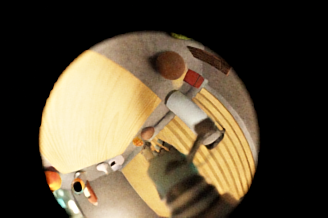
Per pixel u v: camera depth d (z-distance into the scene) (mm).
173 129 335
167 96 195
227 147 194
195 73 120
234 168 163
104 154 236
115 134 192
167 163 72
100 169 266
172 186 53
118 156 373
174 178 57
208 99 214
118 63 57
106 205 345
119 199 456
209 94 198
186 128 295
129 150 451
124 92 103
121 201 452
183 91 240
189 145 300
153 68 94
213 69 101
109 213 307
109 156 283
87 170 245
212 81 156
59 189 499
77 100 54
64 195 523
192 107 161
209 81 171
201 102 238
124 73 71
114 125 159
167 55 52
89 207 244
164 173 65
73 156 114
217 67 59
